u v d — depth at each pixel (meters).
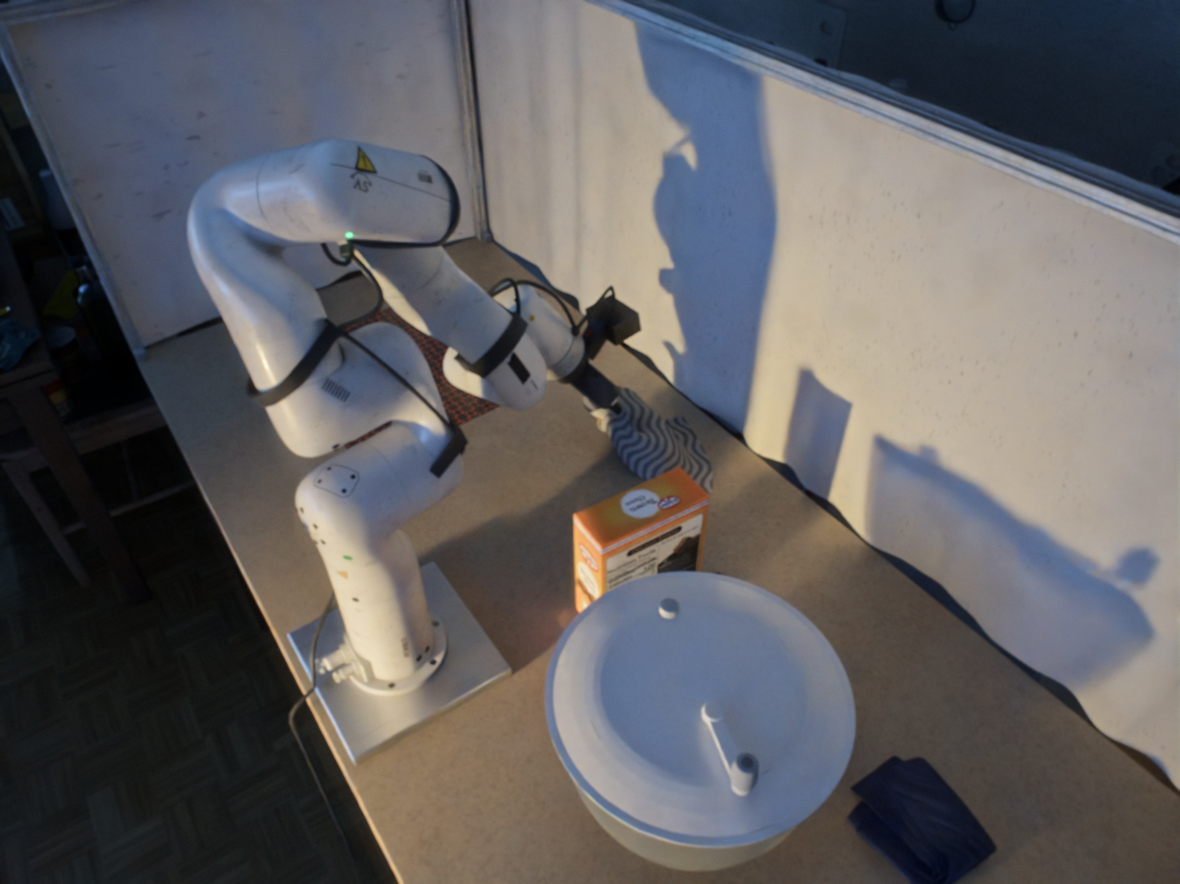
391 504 0.863
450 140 1.707
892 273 0.999
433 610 1.113
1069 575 0.949
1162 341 0.768
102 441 1.998
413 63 1.583
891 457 1.103
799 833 0.909
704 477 1.302
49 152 1.304
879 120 0.890
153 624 2.107
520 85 1.532
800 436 1.265
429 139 1.686
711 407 1.410
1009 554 1.016
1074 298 0.830
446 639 1.068
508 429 1.393
